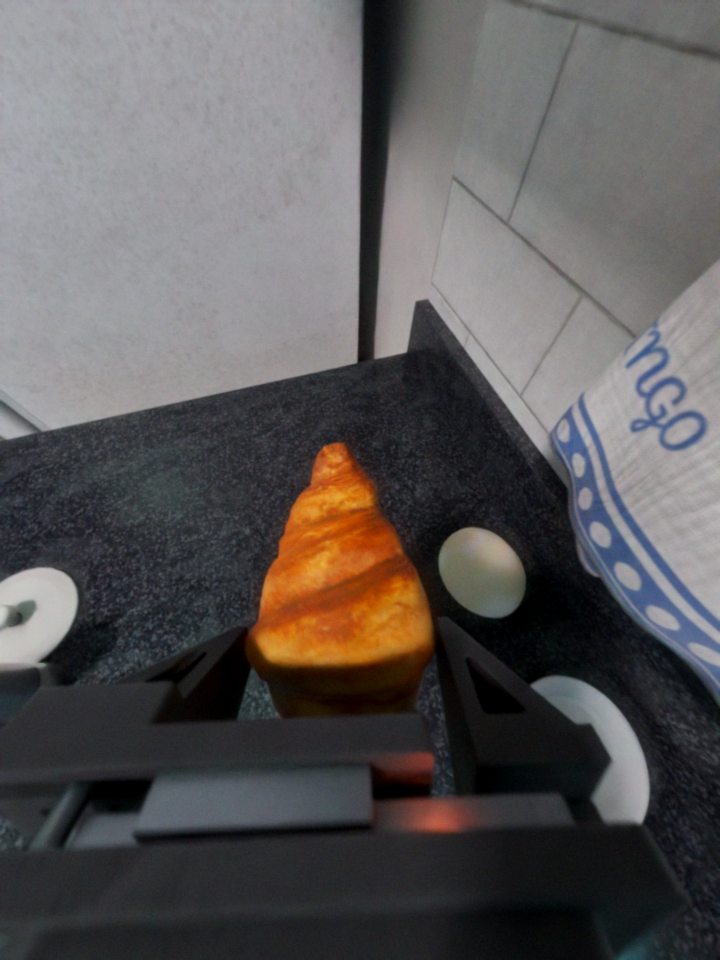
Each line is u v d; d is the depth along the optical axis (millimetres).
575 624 300
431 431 417
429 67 316
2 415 508
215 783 60
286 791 58
